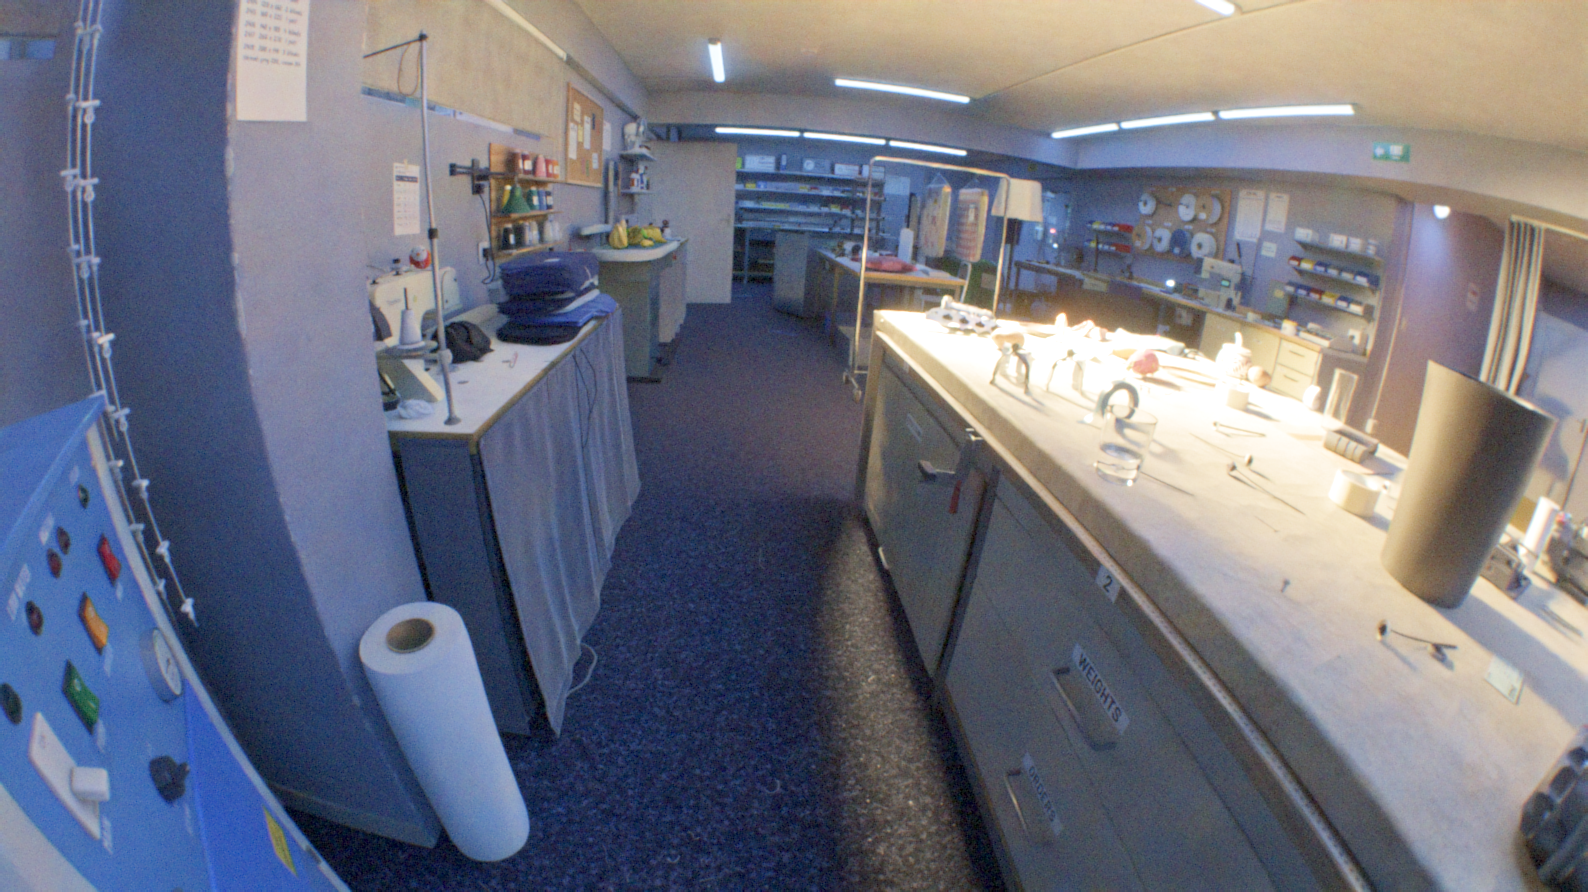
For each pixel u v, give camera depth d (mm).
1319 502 730
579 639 1536
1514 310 1294
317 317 676
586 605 1610
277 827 463
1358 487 676
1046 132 5293
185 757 306
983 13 2414
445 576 1029
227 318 518
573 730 1277
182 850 213
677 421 3248
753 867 982
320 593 690
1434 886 149
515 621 1326
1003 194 3702
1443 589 423
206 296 504
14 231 318
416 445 928
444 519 984
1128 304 3502
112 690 222
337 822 893
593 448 1781
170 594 671
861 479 2345
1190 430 1035
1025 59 3047
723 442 3003
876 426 2083
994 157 8046
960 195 3577
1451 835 172
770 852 1016
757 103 5163
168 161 432
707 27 3098
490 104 1850
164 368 531
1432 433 453
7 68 207
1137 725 622
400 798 855
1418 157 1647
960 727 1207
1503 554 432
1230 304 3546
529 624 1136
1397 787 239
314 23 523
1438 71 1018
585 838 1007
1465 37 705
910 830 1065
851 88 4644
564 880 908
